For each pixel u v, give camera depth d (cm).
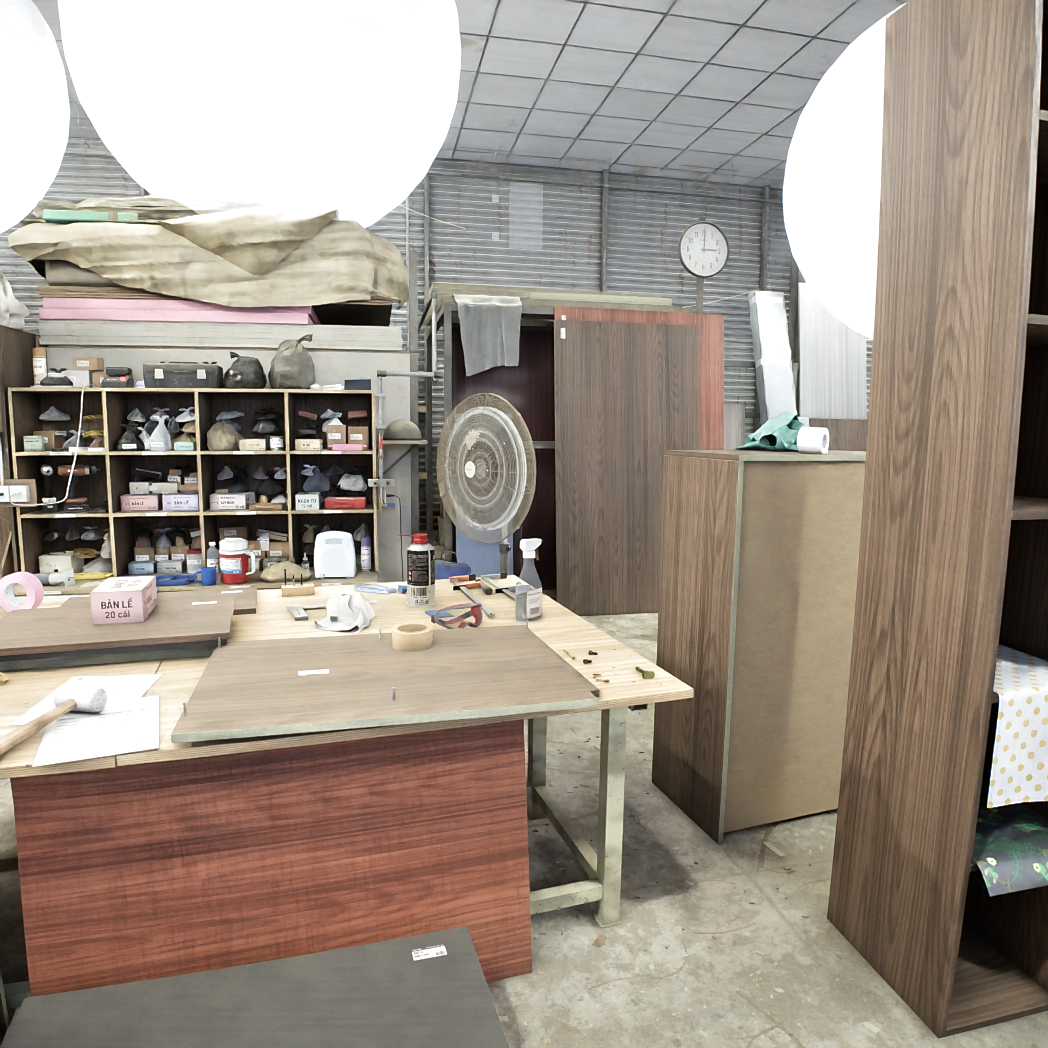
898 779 166.3
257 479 441.9
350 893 160.2
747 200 875.0
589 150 768.2
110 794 144.8
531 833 236.7
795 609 229.2
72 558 407.1
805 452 237.6
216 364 434.0
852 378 624.8
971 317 143.0
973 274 142.0
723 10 496.7
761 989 168.3
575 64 580.6
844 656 238.4
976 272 141.3
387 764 163.0
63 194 725.1
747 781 232.1
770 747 233.3
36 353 397.8
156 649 181.4
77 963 142.3
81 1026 126.1
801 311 613.0
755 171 821.0
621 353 512.8
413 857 164.8
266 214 415.5
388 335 452.8
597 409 510.6
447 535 511.4
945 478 151.3
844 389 623.5
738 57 562.7
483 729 170.2
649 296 589.6
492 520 393.9
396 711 145.3
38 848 140.4
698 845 229.9
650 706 347.5
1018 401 133.7
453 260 813.7
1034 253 164.7
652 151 767.9
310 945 157.3
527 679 164.8
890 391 167.5
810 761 239.7
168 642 181.7
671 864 219.7
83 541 425.9
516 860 172.7
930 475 155.6
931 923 155.2
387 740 163.0
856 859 181.4
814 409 618.0
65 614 200.8
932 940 154.8
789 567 226.3
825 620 233.8
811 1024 157.4
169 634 183.5
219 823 151.5
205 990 136.5
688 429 525.0
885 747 170.9
